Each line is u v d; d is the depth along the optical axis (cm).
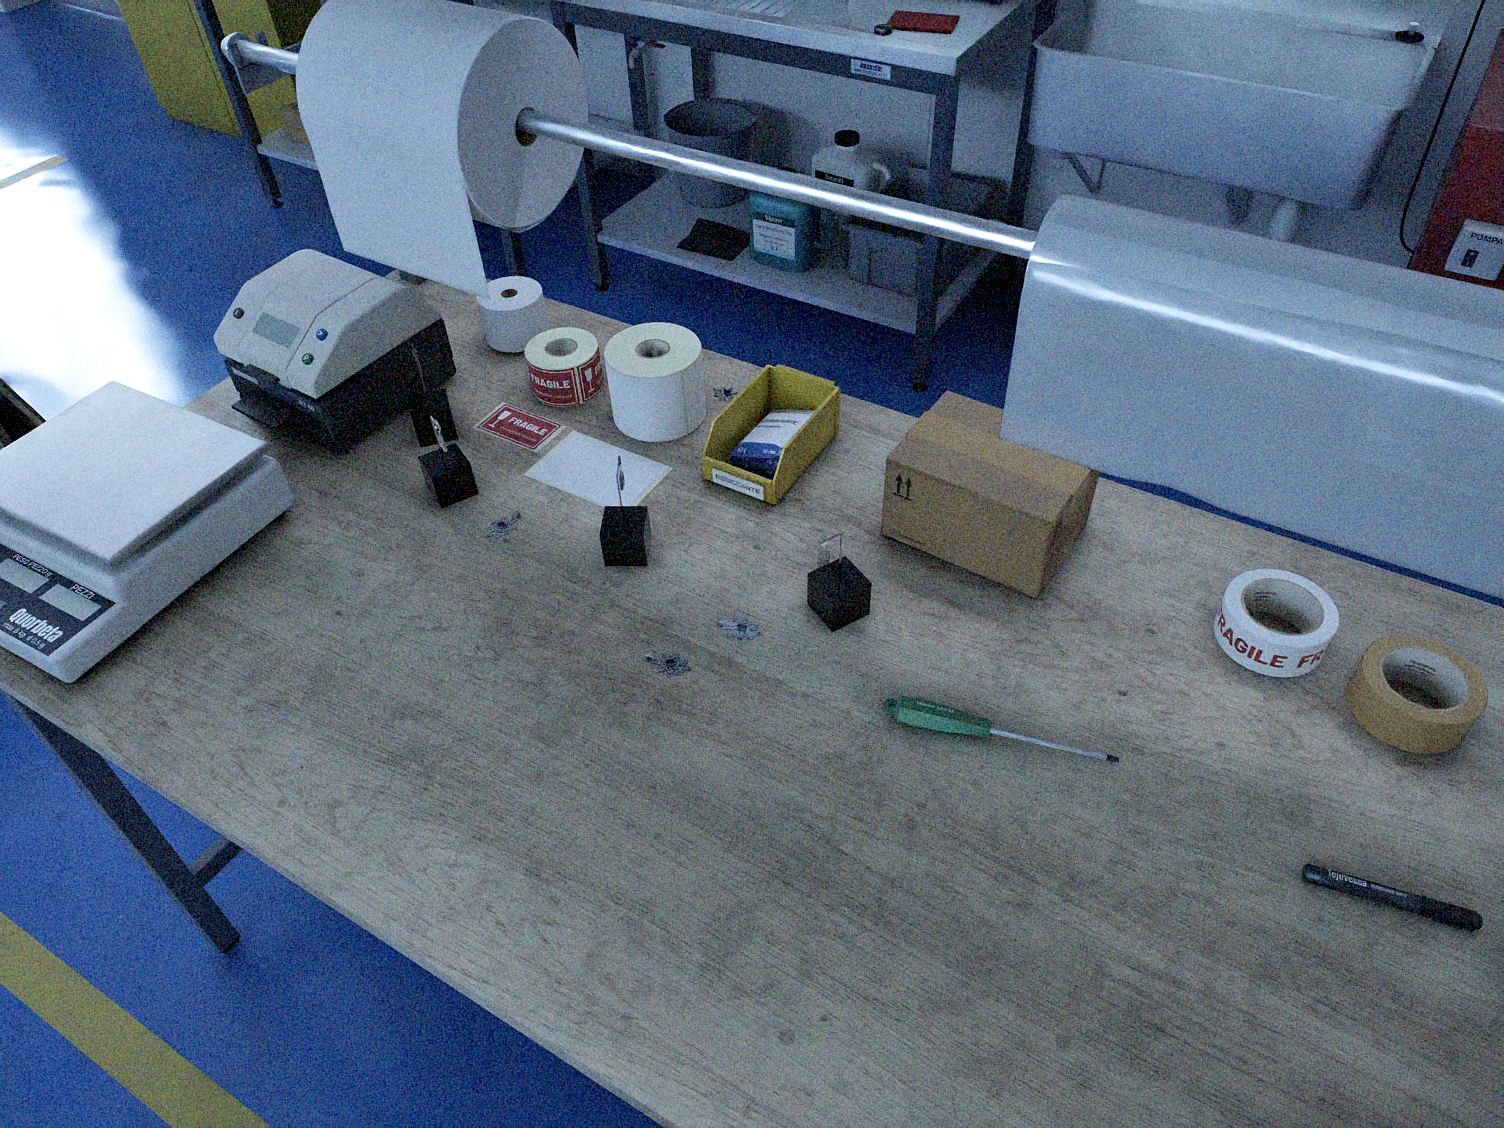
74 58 498.8
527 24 116.5
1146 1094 85.3
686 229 328.8
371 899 99.1
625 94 377.0
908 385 302.4
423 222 124.5
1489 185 203.3
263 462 130.6
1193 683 113.5
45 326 337.8
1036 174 317.7
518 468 141.6
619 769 108.2
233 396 154.8
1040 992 91.2
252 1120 171.3
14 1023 183.4
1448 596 121.0
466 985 93.2
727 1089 86.5
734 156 326.1
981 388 300.4
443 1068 176.1
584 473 140.3
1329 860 98.9
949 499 120.5
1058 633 118.9
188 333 332.5
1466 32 244.6
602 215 377.4
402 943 96.0
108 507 121.8
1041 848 100.6
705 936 95.6
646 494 137.1
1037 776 106.1
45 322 339.5
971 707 112.2
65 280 357.3
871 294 299.9
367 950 190.6
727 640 119.7
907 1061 87.6
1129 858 99.6
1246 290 87.4
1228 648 115.4
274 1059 177.9
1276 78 262.6
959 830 102.2
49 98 466.4
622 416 143.7
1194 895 96.9
